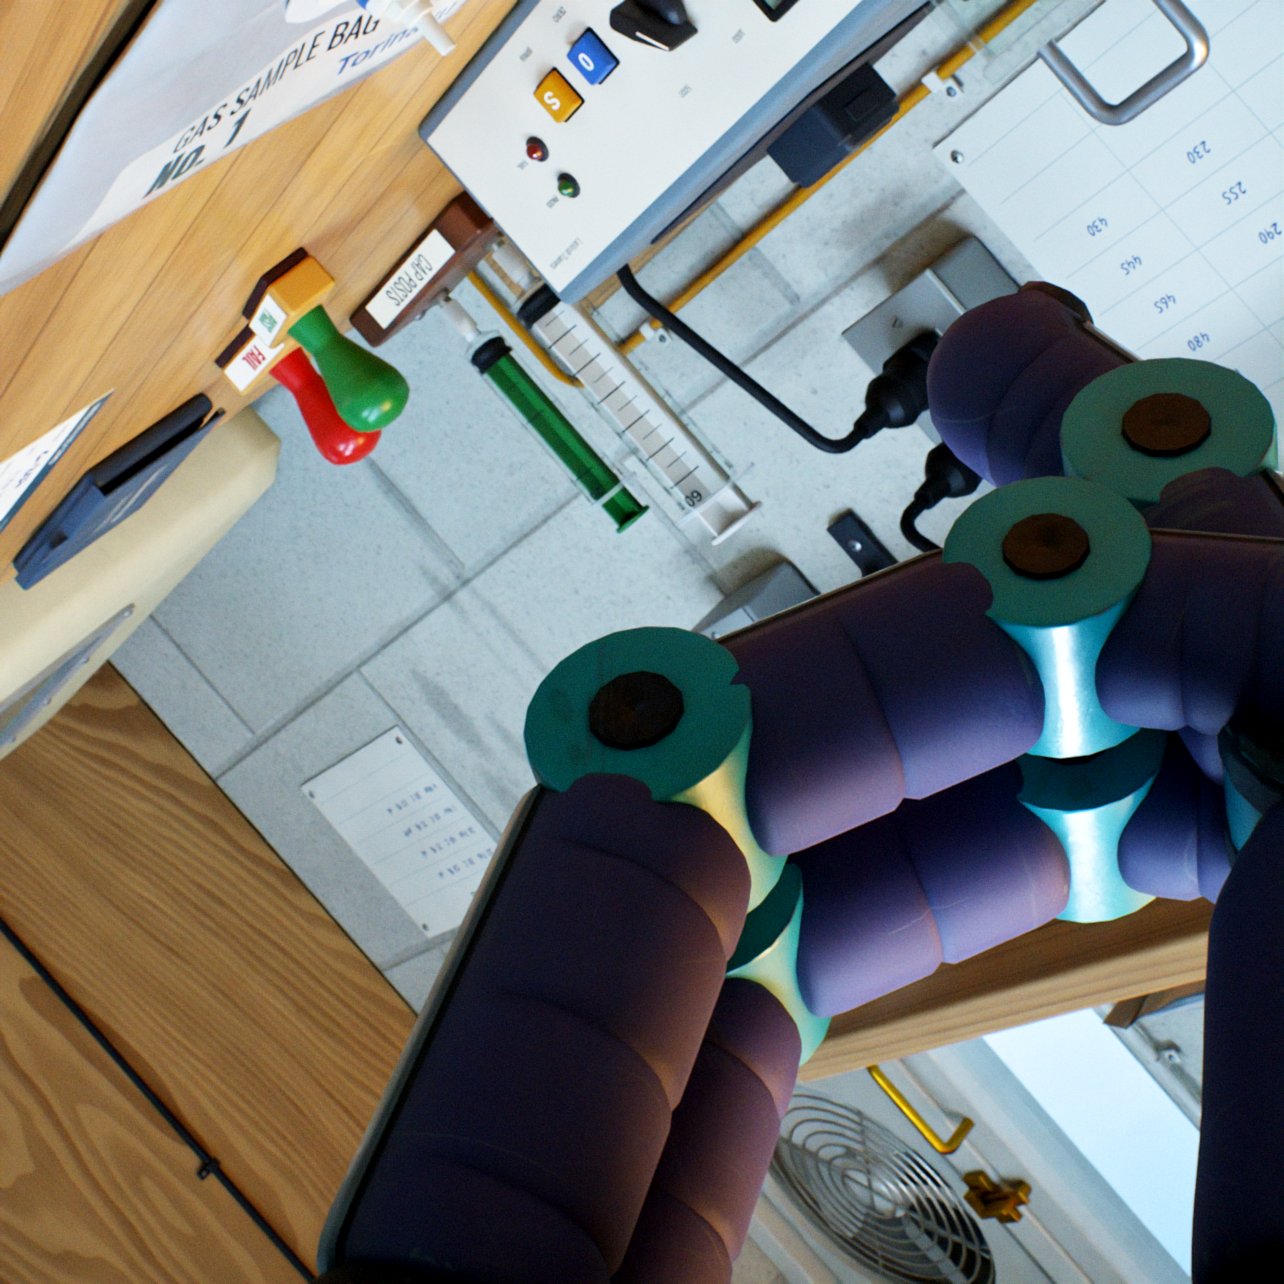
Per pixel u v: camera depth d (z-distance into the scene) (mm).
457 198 985
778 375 1124
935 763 146
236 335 868
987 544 151
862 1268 1795
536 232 743
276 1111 1750
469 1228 121
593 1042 129
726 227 1088
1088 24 889
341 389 802
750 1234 1855
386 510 1430
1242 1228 123
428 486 1384
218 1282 1683
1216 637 144
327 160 690
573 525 1309
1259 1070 129
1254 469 163
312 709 1650
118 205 481
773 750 143
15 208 476
